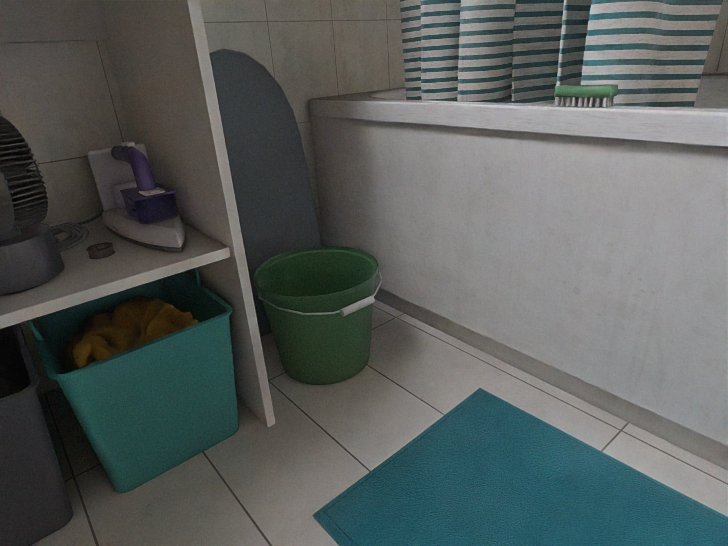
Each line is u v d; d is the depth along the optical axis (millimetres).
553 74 967
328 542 712
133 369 744
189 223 928
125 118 1045
